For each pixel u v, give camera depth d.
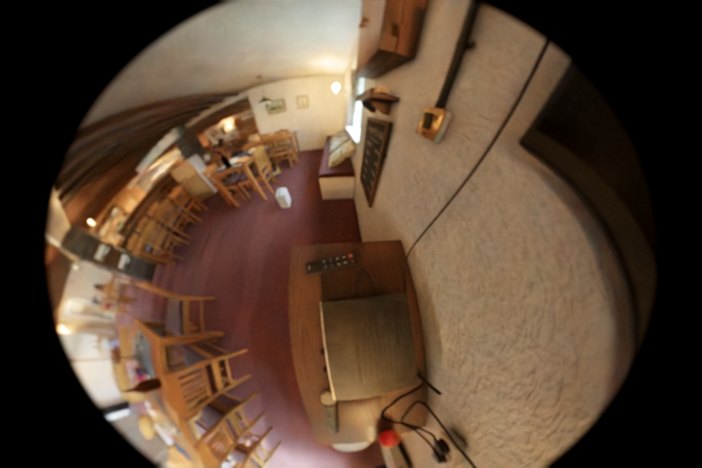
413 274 0.403
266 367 0.704
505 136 0.053
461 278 0.207
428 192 0.278
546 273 0.050
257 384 0.581
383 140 0.395
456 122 0.113
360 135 0.834
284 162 2.324
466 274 0.194
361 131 0.777
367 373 0.201
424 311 0.336
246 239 1.310
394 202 0.500
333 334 0.244
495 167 0.095
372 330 0.253
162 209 0.599
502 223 0.113
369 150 0.637
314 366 0.258
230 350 0.706
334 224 1.463
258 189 1.393
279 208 1.562
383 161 0.516
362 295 0.370
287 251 1.272
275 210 1.543
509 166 0.073
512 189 0.083
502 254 0.119
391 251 0.445
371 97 0.222
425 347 0.304
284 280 1.129
